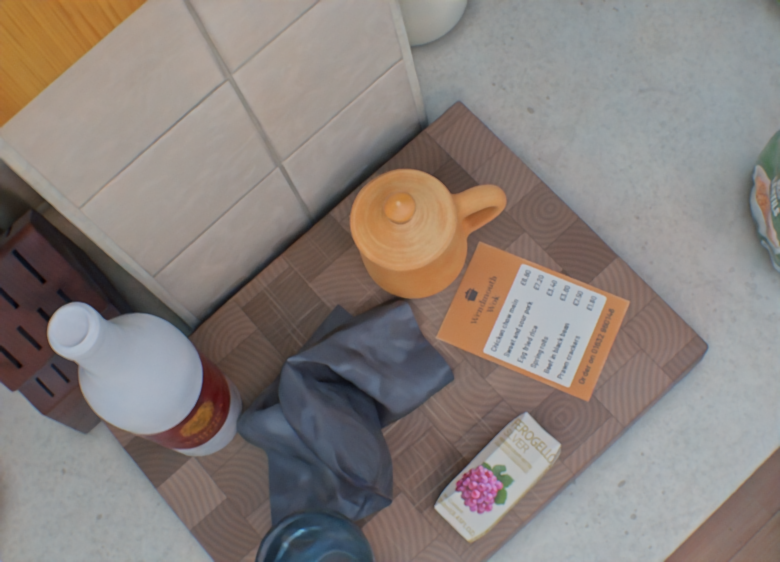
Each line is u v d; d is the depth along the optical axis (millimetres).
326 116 911
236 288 1028
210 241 925
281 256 1016
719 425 971
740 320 994
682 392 983
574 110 1068
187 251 910
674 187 1036
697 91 1059
